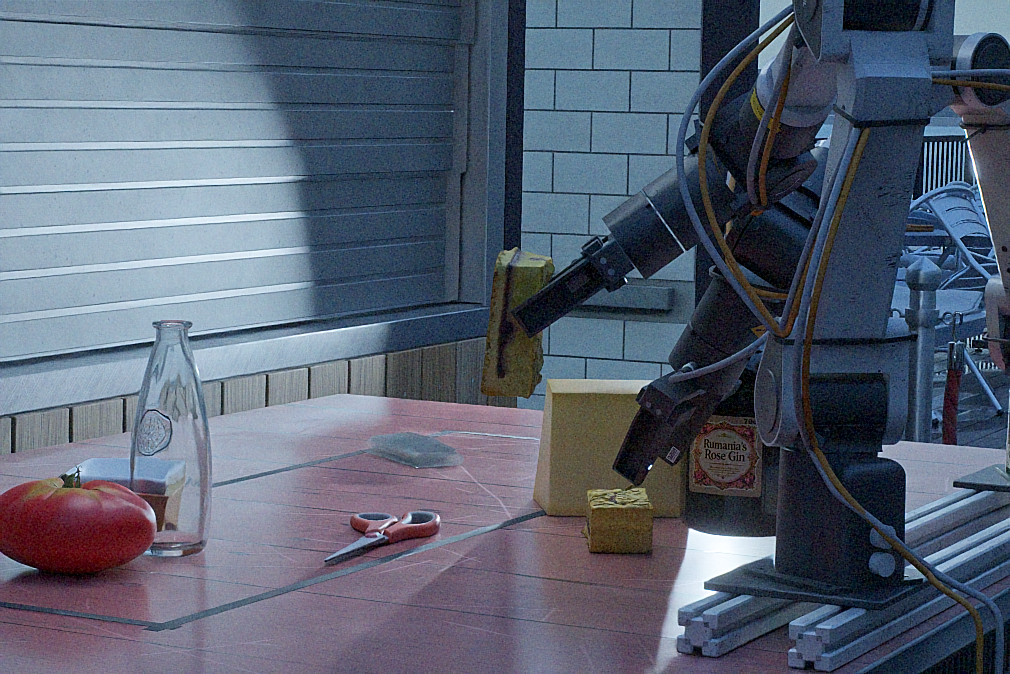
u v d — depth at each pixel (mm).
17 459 2496
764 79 1821
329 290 3346
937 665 1692
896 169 1665
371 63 3392
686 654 1683
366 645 1690
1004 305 2241
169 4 2943
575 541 2100
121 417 2824
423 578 1927
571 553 2044
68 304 2832
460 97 3636
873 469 1723
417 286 3565
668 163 4564
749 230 1966
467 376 3577
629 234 1891
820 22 1647
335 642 1697
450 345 3525
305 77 3242
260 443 2643
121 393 2830
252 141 3144
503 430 2784
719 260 1715
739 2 4486
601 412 2217
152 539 1925
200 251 3064
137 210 2941
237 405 3038
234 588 1874
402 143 3490
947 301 6423
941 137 15934
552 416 2216
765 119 1779
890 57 1648
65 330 2830
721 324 1991
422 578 1926
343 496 2308
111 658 1637
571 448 2219
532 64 4670
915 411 4819
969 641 1757
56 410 2716
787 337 1721
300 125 3238
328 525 2153
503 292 1898
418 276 3566
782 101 1780
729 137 1886
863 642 1688
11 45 2699
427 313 3508
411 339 3432
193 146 3027
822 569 1730
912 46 1655
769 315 1709
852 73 1644
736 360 1923
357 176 3384
